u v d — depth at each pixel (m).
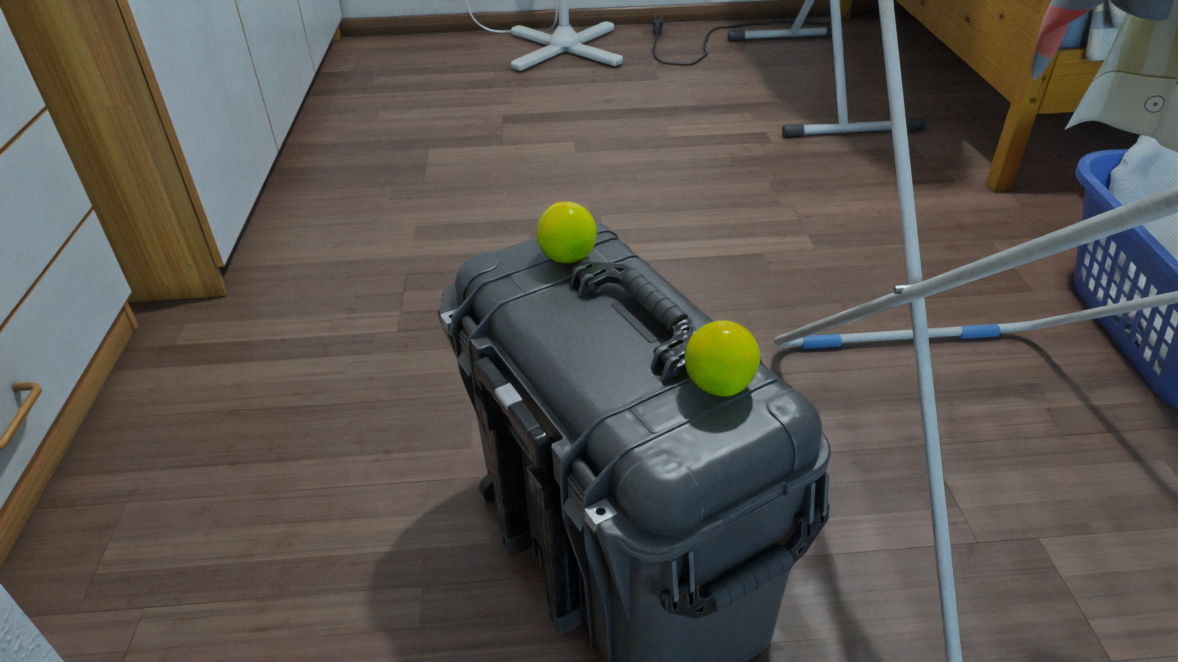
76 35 1.354
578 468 0.822
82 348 1.399
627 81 2.532
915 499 1.267
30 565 1.199
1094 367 1.493
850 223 1.883
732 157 2.139
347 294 1.701
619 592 0.858
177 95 1.490
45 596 1.158
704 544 0.799
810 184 2.024
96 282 1.455
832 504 1.262
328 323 1.627
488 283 1.008
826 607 1.126
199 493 1.298
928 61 2.619
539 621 1.117
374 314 1.647
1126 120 0.905
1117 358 1.511
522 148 2.196
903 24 2.882
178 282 1.671
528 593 1.150
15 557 1.210
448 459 1.345
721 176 2.062
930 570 1.169
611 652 1.004
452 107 2.404
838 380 1.477
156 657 1.084
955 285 0.823
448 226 1.899
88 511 1.274
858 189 2.001
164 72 1.444
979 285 1.691
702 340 0.813
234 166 1.744
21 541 1.232
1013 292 1.671
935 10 2.232
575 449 0.826
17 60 1.271
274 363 1.537
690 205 1.955
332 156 2.177
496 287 1.001
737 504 0.798
